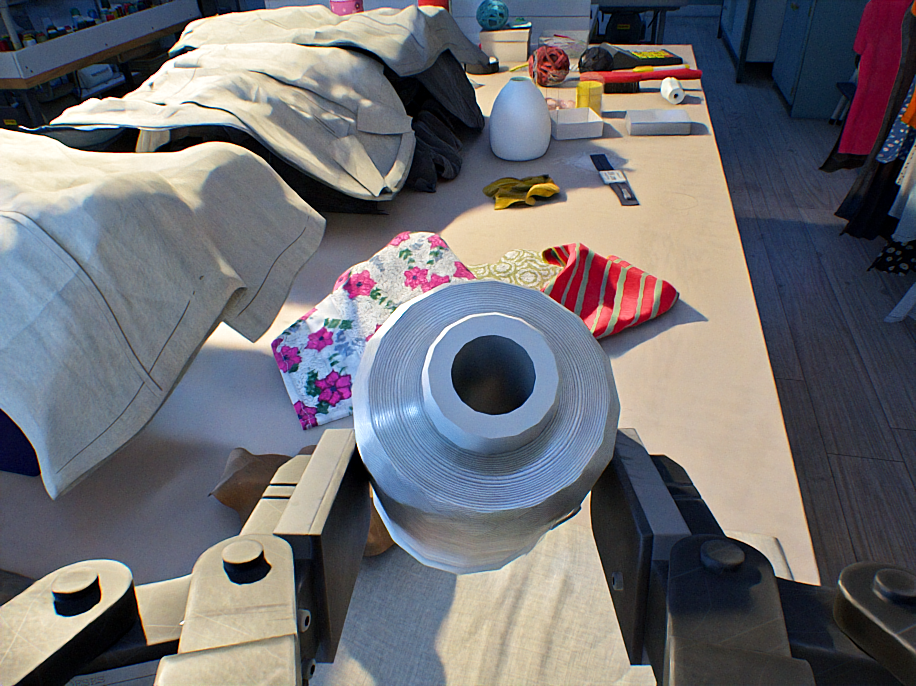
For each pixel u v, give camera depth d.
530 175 1.036
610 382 0.101
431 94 1.132
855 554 1.391
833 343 1.995
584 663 0.401
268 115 0.837
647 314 0.684
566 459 0.094
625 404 0.592
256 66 0.900
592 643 0.411
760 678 0.055
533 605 0.435
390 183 0.879
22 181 0.648
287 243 0.650
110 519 0.511
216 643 0.067
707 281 0.755
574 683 0.391
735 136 3.502
